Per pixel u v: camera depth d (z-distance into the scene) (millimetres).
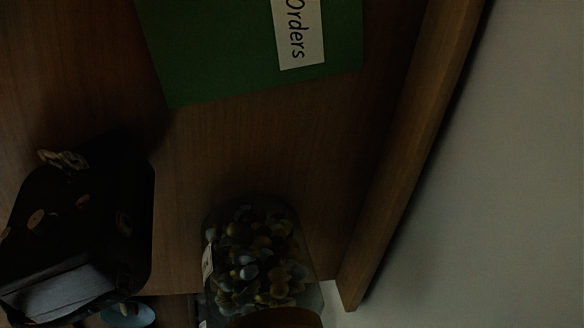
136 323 677
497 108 228
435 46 251
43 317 213
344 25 248
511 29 209
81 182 234
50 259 193
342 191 360
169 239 357
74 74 240
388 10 256
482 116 242
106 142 257
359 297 405
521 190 210
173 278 396
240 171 321
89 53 234
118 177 230
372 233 356
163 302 682
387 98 303
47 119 256
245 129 296
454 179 275
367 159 341
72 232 202
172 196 324
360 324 440
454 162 274
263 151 313
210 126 288
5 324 656
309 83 282
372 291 410
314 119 303
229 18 231
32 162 275
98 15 220
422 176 316
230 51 245
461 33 226
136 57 243
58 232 207
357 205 377
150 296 663
